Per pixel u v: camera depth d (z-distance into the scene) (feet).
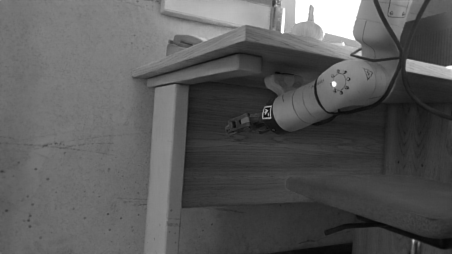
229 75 2.302
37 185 3.442
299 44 1.902
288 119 2.185
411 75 2.438
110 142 3.741
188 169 3.535
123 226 3.825
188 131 3.524
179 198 3.011
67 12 3.522
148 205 3.422
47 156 3.474
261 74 2.870
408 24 5.322
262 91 3.906
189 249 4.180
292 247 4.870
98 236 3.711
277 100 2.263
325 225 5.132
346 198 2.484
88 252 3.670
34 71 3.405
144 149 3.907
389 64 1.830
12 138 3.337
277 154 4.019
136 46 3.838
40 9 3.414
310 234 5.009
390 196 2.349
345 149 4.492
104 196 3.728
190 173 3.546
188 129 3.524
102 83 3.689
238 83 3.621
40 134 3.442
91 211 3.673
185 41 3.330
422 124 4.366
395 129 4.687
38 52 3.416
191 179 3.552
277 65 2.396
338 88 1.796
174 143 2.978
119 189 3.796
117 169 3.781
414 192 2.503
